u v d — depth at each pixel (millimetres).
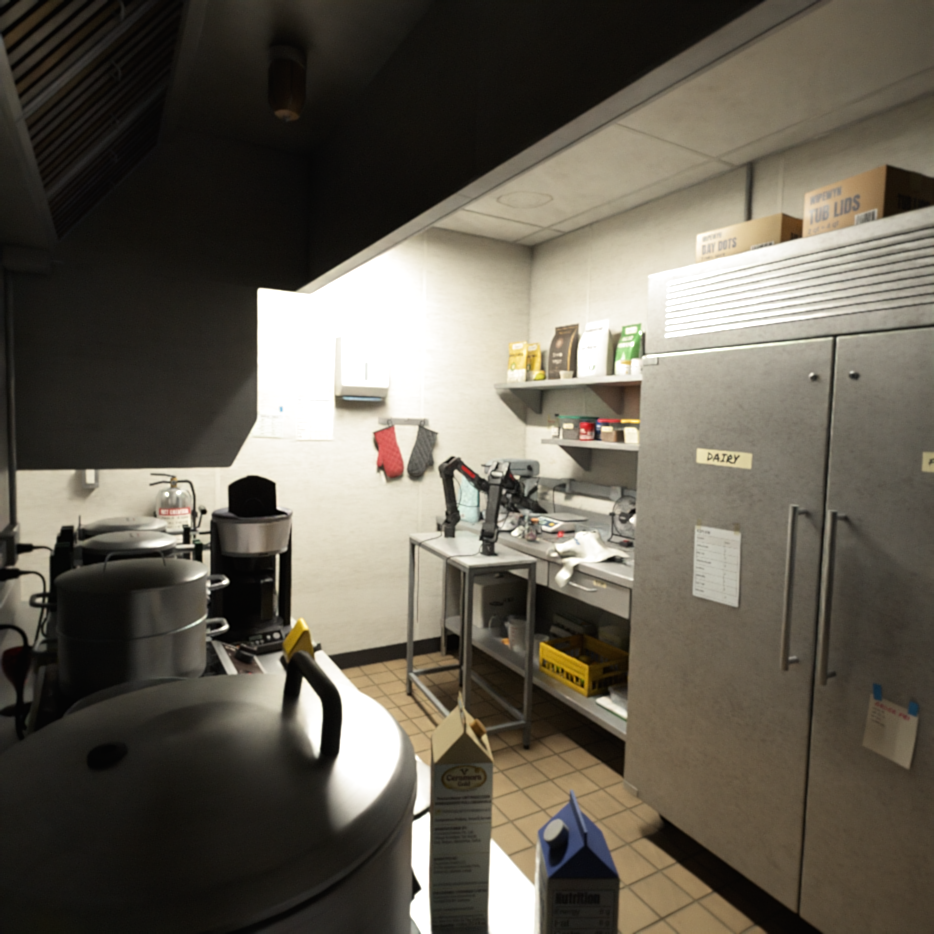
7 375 1897
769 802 1835
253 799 439
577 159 2814
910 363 1502
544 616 4162
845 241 1642
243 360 2286
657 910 1962
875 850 1582
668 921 1919
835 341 1664
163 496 3077
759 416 1850
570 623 3589
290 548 1739
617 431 3286
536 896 647
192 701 575
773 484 1814
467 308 4027
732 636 1938
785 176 2661
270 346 3430
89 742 505
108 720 546
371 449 3767
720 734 1980
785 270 1788
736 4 766
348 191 1983
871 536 1583
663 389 2167
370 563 3816
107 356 2072
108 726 532
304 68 1693
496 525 2917
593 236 3708
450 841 755
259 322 3393
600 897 591
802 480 1738
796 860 1765
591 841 607
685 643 2096
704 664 2030
